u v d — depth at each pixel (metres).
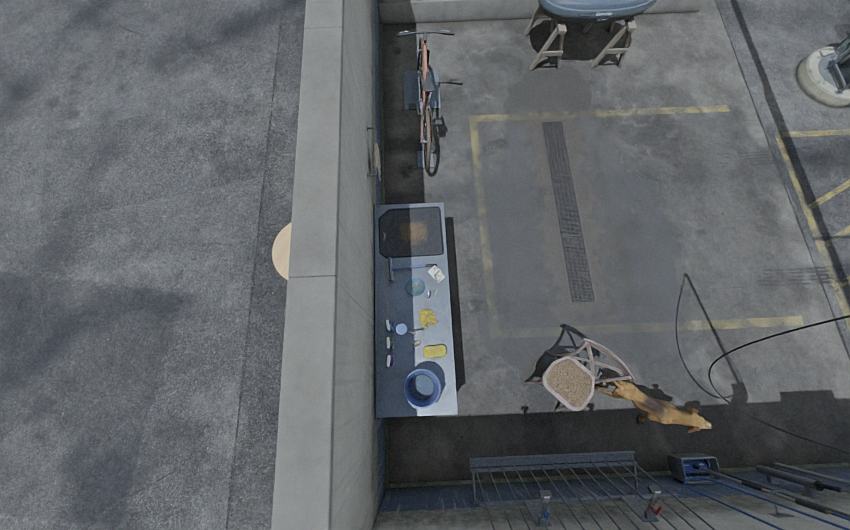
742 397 3.549
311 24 2.012
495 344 3.714
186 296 3.888
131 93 4.670
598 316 3.789
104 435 3.496
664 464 3.384
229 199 4.219
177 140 4.456
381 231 3.241
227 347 3.729
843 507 2.462
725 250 3.989
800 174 4.256
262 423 3.514
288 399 1.444
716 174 4.263
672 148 4.369
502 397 3.566
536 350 3.693
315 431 1.410
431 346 2.896
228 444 3.465
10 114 4.590
